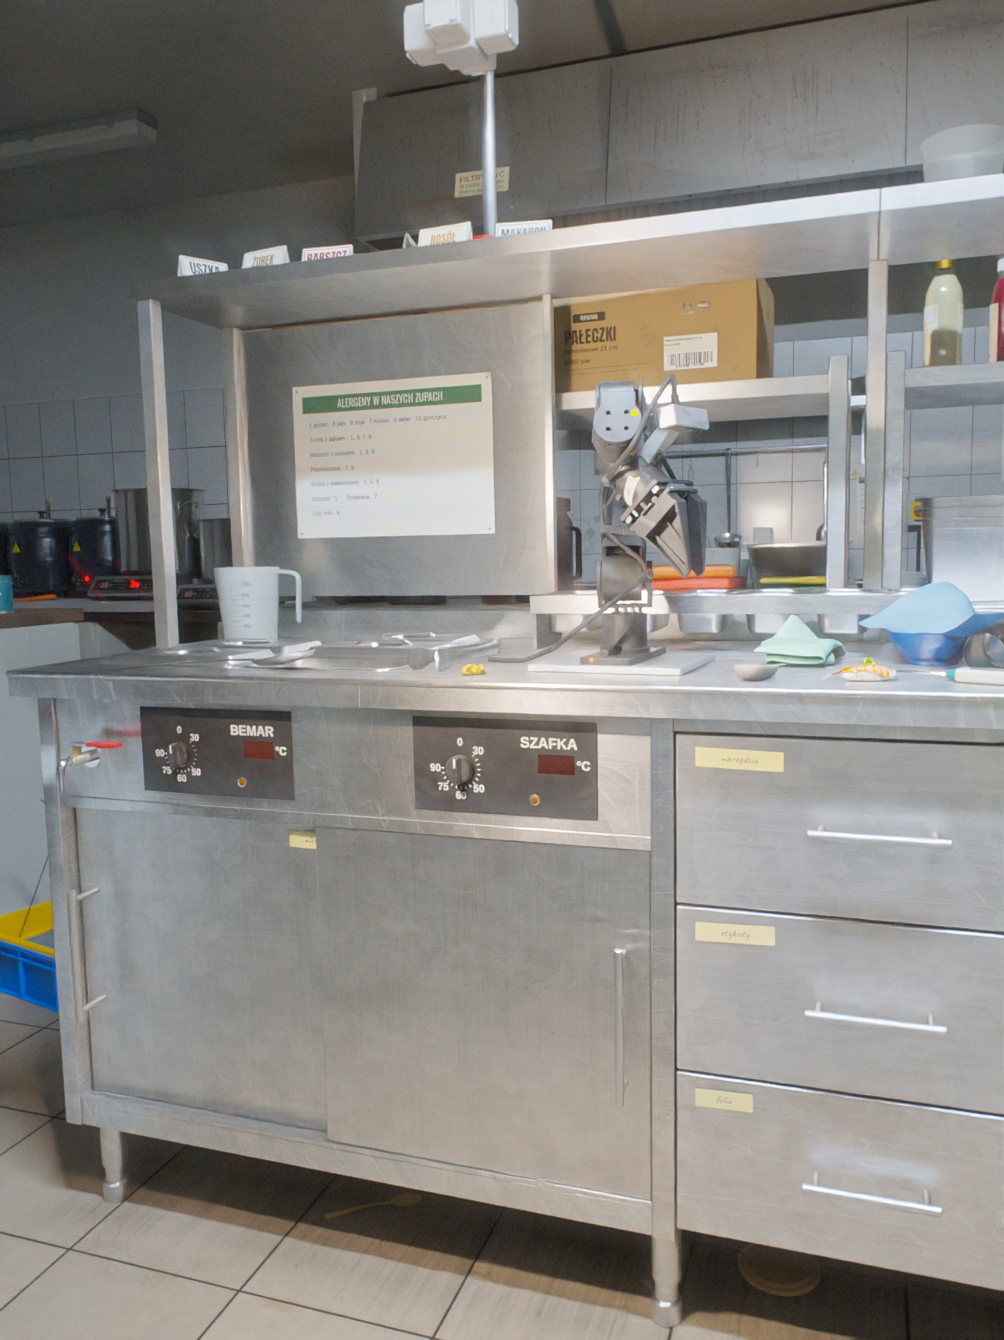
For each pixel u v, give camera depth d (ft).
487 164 6.248
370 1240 5.378
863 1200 4.145
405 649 5.545
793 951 4.261
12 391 16.177
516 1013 4.727
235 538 7.049
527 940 4.670
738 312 6.176
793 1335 4.674
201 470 15.217
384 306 6.408
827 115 9.278
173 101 11.616
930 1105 4.174
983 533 6.048
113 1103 5.534
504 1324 4.775
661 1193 4.564
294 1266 5.193
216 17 9.827
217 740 5.069
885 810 4.083
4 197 14.572
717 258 5.491
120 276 15.318
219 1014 5.355
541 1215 5.552
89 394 15.720
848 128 9.204
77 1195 5.808
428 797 4.733
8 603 9.868
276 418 6.908
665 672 4.508
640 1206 4.618
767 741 4.202
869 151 9.122
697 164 9.619
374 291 6.038
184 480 15.329
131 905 5.462
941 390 5.935
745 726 4.231
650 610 5.541
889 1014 4.164
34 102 11.571
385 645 5.898
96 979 5.593
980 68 8.897
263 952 5.226
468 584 6.596
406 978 4.892
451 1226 5.477
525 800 4.581
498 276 5.763
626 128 9.888
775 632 5.421
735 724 4.243
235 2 9.568
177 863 5.337
